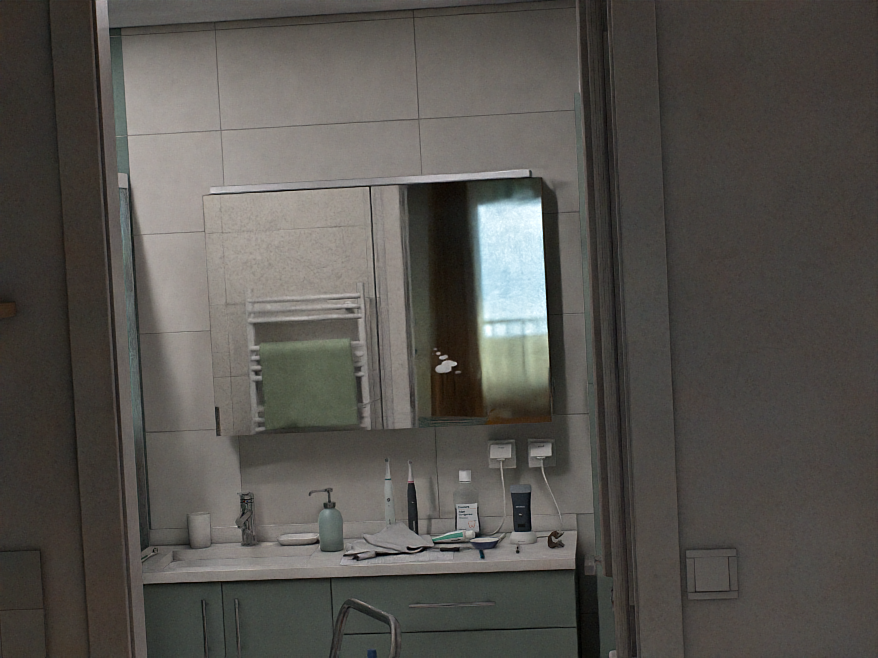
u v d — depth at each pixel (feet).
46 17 10.281
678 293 10.061
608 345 10.563
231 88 18.691
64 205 10.288
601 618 17.352
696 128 10.000
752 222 10.003
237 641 17.294
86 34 10.220
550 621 17.165
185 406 18.926
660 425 10.066
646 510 10.100
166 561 18.370
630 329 10.050
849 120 9.926
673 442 10.066
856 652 10.090
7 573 10.449
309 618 17.366
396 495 18.788
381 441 18.768
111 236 10.354
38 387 10.410
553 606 17.154
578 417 18.576
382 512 18.811
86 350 10.326
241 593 17.410
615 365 10.559
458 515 18.422
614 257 10.505
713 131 9.993
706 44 9.969
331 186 18.065
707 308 10.052
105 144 10.318
